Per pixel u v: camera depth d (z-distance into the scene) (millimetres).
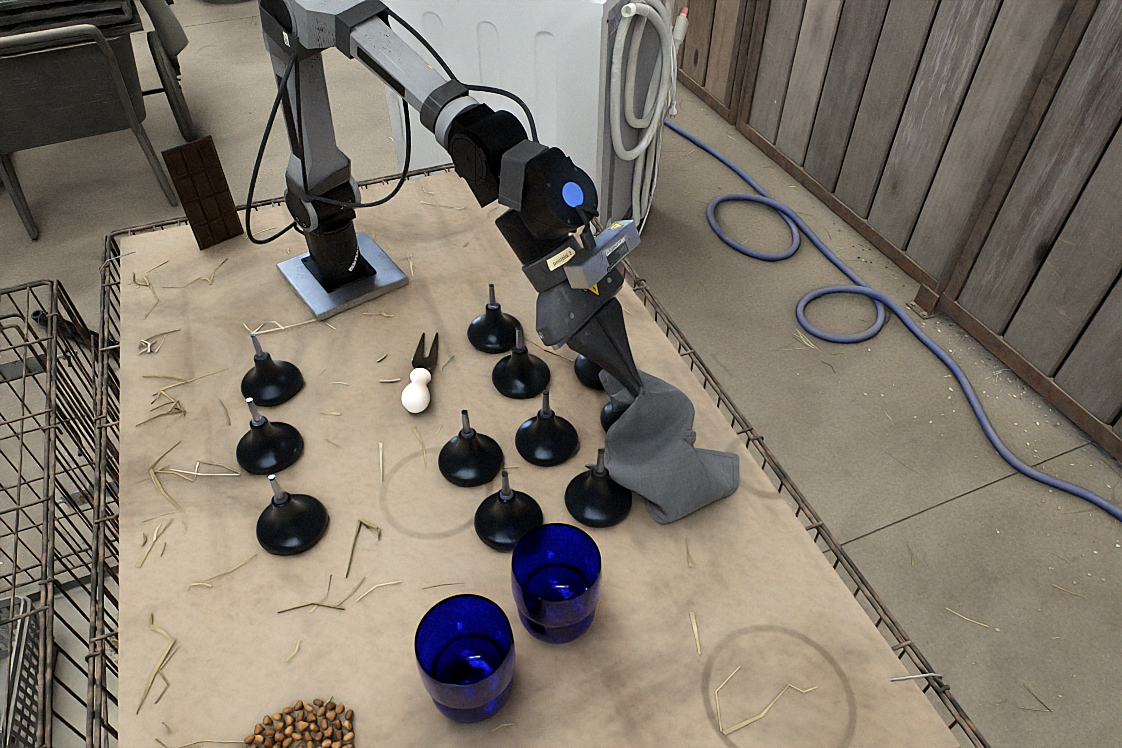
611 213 2233
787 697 719
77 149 2967
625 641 757
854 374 2122
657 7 1945
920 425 1994
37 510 1811
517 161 703
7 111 2272
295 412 967
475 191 763
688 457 820
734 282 2402
